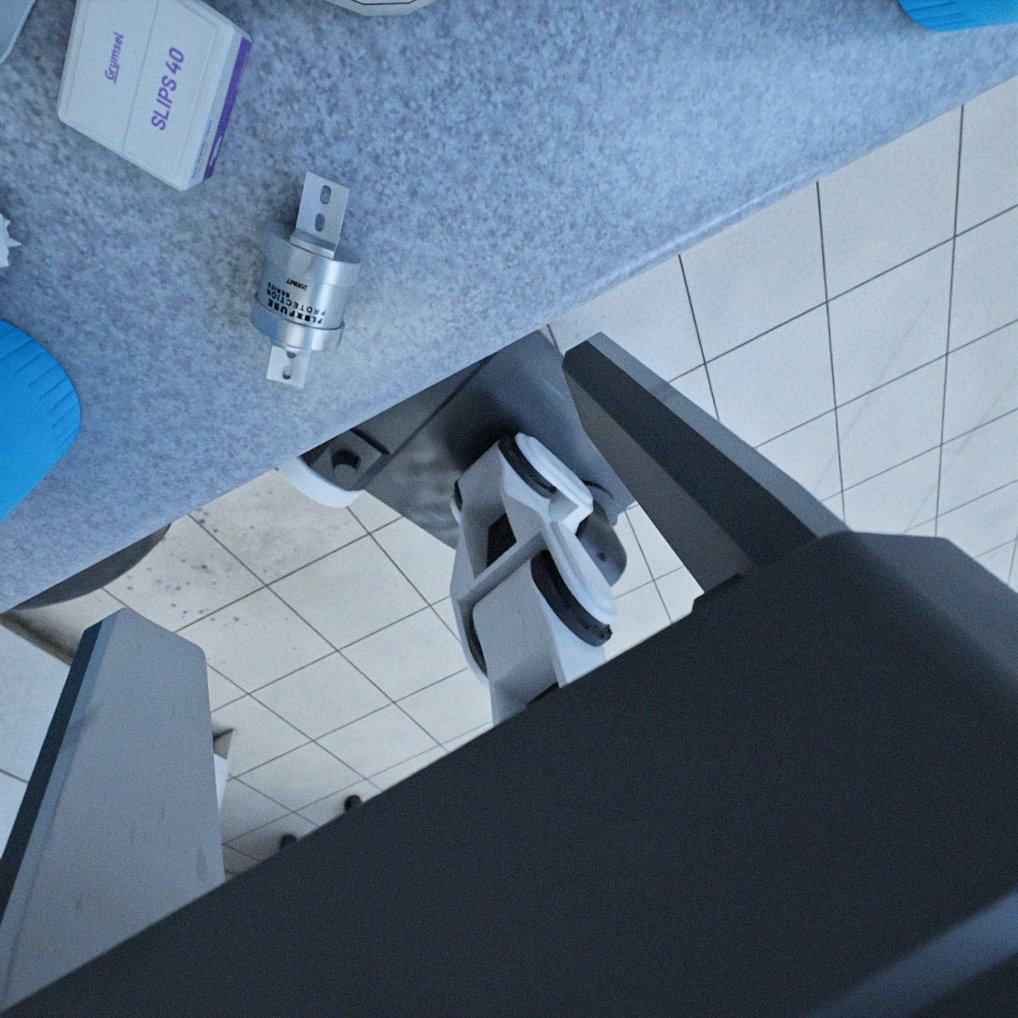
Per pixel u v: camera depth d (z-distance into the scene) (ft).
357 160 0.574
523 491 2.953
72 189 0.542
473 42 0.539
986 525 5.994
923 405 4.855
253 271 0.613
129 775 0.269
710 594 0.212
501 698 2.034
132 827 0.256
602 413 0.286
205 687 0.350
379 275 0.640
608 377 0.284
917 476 5.349
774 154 0.650
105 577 1.917
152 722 0.298
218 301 0.623
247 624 4.756
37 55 0.486
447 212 0.618
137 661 0.310
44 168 0.530
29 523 0.727
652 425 0.247
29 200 0.541
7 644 3.821
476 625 2.296
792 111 0.628
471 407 3.413
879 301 4.186
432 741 6.238
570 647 2.027
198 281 0.608
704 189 0.657
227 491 0.770
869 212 3.783
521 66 0.557
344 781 6.341
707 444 0.226
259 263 0.610
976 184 3.819
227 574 4.425
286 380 0.633
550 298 0.694
